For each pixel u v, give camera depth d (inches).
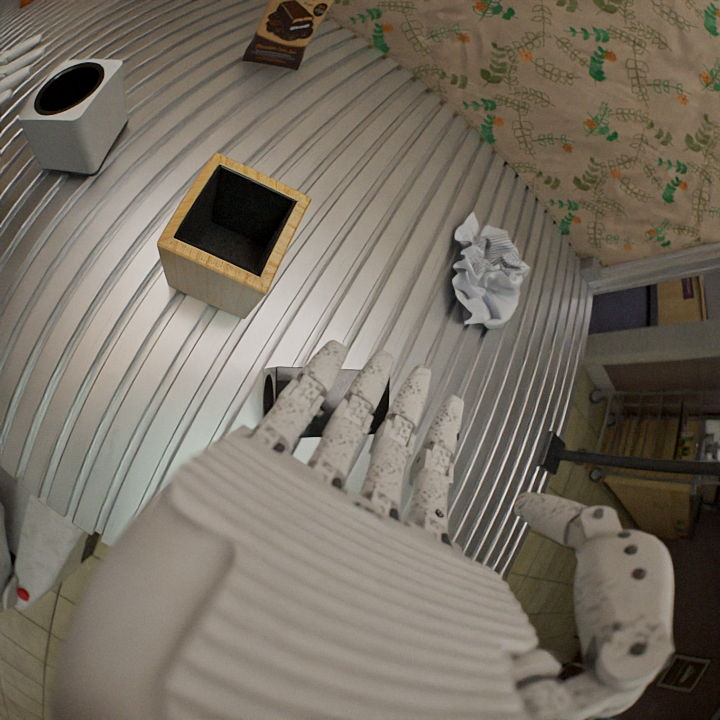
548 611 74.69
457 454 15.60
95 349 9.04
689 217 13.31
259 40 10.21
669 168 11.89
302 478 2.47
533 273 19.86
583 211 19.57
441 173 17.21
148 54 9.38
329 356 5.38
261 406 11.62
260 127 12.09
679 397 63.68
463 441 15.80
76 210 8.62
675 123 9.13
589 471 82.61
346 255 13.55
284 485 2.24
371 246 14.58
